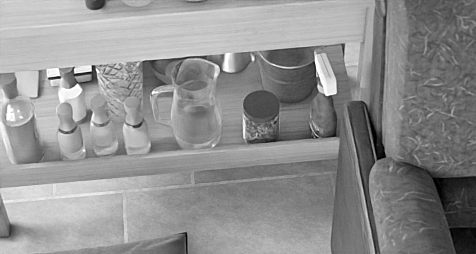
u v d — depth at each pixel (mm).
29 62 2210
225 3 2121
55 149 2562
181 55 2238
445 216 2096
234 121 2601
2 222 2600
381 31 2004
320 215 2669
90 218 2676
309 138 2568
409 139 1959
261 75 2620
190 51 2231
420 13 1819
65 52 2198
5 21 2105
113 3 2127
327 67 2401
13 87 2350
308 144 2506
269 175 2742
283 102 2633
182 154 2491
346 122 2162
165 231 2650
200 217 2672
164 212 2682
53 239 2642
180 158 2501
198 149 2499
